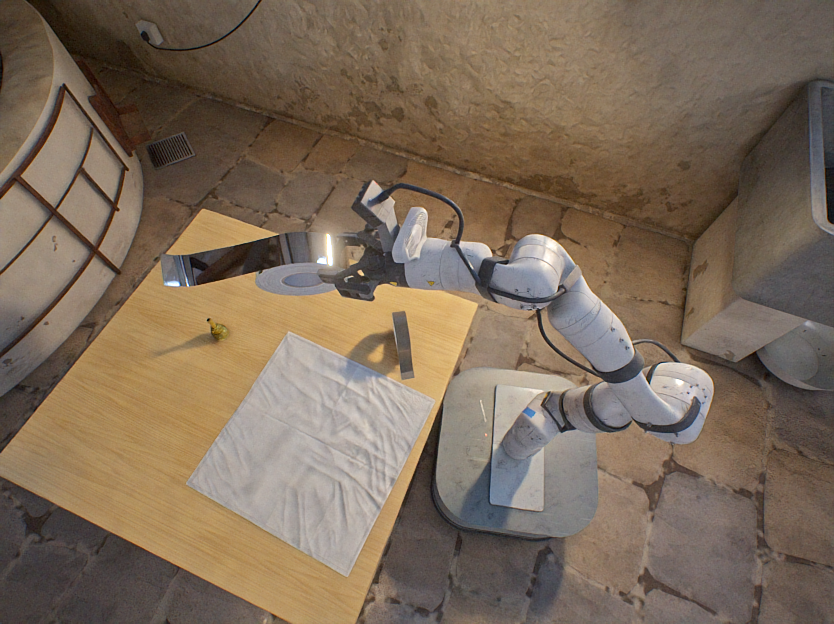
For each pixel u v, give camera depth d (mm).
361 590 790
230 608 1373
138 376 971
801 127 1314
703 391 641
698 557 1458
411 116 2093
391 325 1039
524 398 1385
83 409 935
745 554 1465
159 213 2103
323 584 793
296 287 749
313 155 2301
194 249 1133
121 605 1373
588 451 1321
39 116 1547
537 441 1062
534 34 1587
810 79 1392
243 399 950
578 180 2039
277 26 1960
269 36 2020
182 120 2410
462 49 1731
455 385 1412
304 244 662
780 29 1318
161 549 815
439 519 1499
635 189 1965
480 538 1475
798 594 1413
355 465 889
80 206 1722
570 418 885
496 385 1414
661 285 1956
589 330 584
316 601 781
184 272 681
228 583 792
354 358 999
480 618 1370
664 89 1578
